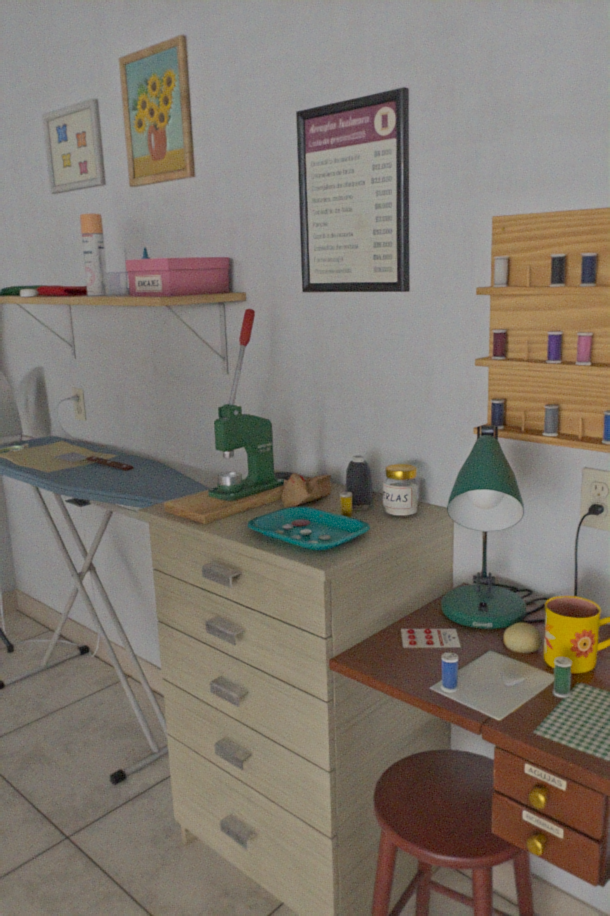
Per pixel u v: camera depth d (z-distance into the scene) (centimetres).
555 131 134.4
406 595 156.3
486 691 119.9
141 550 257.3
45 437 271.5
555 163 135.6
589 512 139.1
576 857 104.8
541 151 136.9
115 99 219.0
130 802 210.3
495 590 150.9
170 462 235.5
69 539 291.8
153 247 220.3
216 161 195.3
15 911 175.3
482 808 137.4
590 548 145.3
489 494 122.1
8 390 262.5
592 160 131.1
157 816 204.6
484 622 139.7
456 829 132.5
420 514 162.0
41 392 284.2
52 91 240.4
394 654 132.3
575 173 133.5
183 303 182.9
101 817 204.9
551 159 135.9
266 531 148.0
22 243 272.2
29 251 269.9
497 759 110.9
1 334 297.5
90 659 289.4
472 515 128.6
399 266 160.3
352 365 177.3
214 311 207.3
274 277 189.1
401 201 156.7
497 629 140.1
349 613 143.1
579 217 133.3
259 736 159.3
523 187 140.5
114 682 272.5
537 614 145.5
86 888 181.2
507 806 111.3
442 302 157.2
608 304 132.8
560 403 142.5
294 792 154.7
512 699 117.4
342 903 155.3
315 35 166.1
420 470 169.6
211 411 216.7
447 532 164.4
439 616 146.0
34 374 285.2
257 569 148.8
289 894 163.0
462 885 178.5
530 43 134.4
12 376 298.0
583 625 121.6
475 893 129.4
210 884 181.2
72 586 297.8
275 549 144.5
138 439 245.3
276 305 190.5
